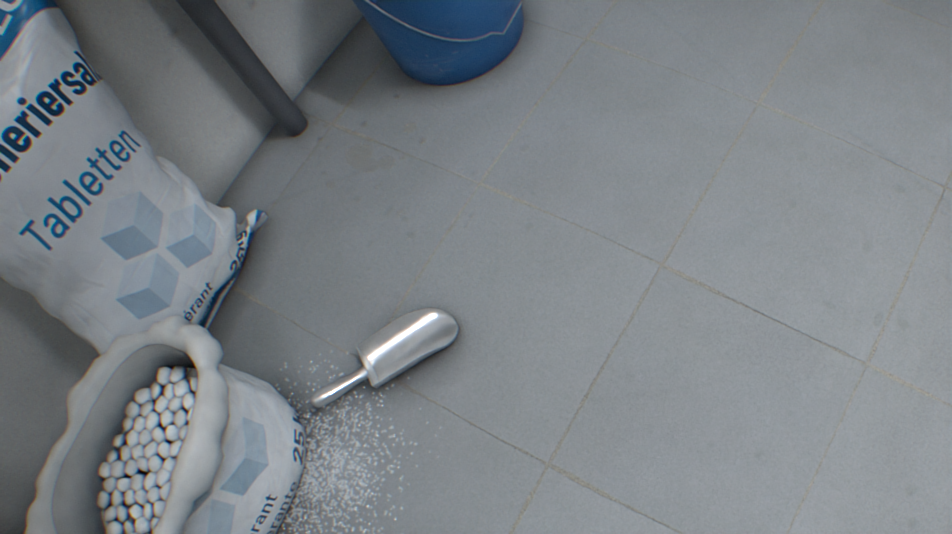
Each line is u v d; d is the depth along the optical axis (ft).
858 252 3.109
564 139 3.269
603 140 3.265
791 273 3.084
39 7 1.817
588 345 3.007
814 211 3.161
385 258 3.123
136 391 2.357
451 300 3.065
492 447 2.899
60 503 2.099
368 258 3.125
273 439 2.586
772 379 2.965
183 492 2.067
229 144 3.121
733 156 3.236
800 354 2.991
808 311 3.039
